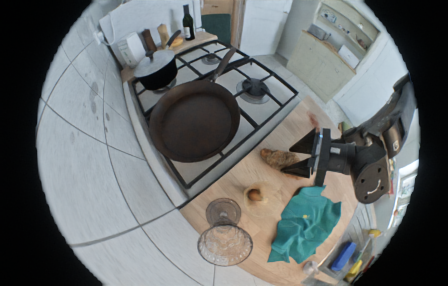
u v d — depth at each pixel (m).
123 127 0.236
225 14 0.900
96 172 0.082
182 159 0.254
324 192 0.262
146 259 0.059
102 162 0.104
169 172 0.293
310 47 1.145
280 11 1.009
